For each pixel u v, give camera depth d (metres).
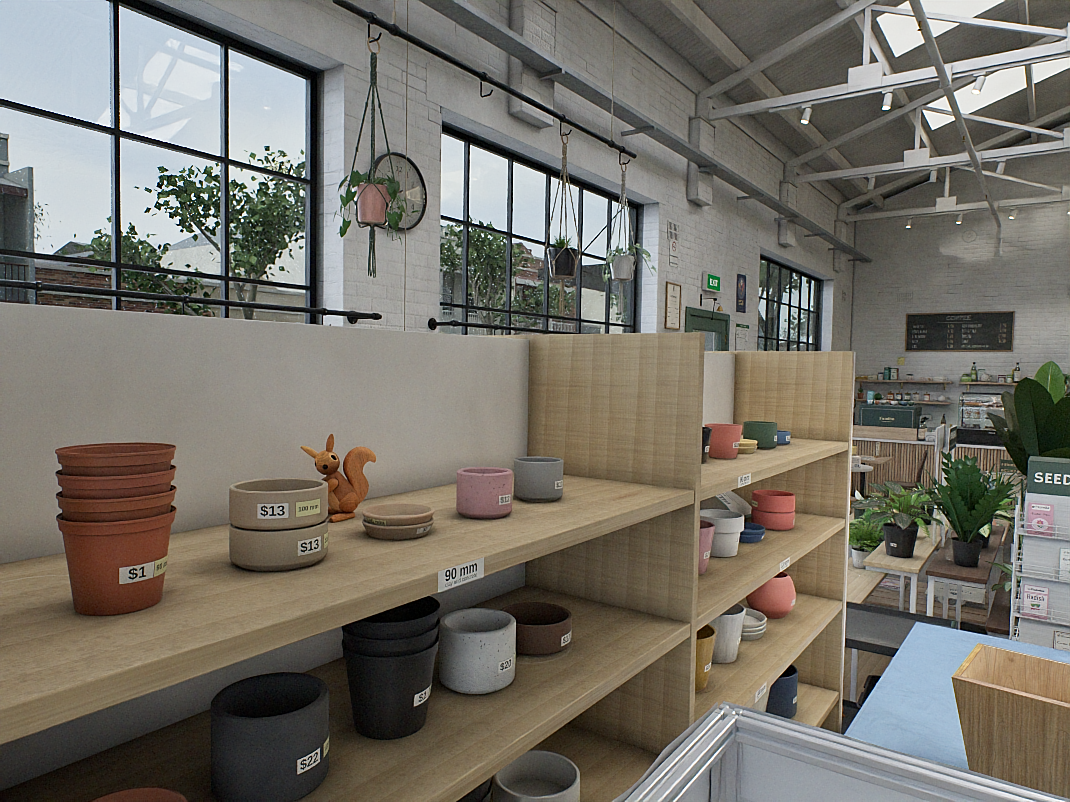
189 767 0.820
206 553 0.817
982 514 3.628
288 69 3.578
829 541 2.318
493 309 4.951
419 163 4.041
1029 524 2.912
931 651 2.643
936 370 11.875
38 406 0.785
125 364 0.856
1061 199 9.870
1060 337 10.922
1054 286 10.946
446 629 1.023
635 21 5.924
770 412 2.414
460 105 4.288
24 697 0.462
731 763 0.930
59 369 0.800
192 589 0.687
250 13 3.171
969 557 3.643
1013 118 10.320
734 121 7.767
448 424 1.318
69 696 0.479
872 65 6.092
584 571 1.446
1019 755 1.622
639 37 5.989
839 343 11.995
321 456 1.000
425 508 0.955
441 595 1.321
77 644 0.549
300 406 1.057
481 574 0.823
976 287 11.522
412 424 1.244
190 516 0.929
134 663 0.517
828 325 11.575
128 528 0.606
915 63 7.924
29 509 0.782
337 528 0.952
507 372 1.453
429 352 1.270
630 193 6.138
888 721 2.105
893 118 8.530
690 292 7.064
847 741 0.872
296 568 0.762
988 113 9.868
